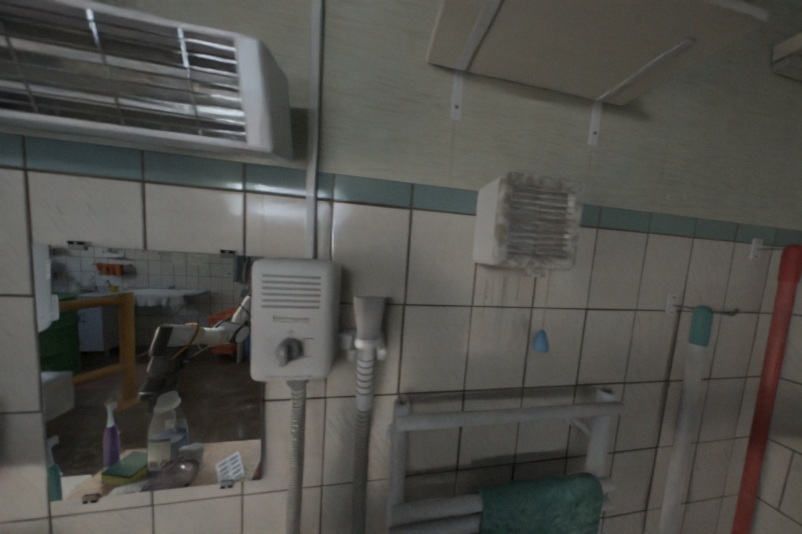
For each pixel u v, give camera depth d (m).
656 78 0.373
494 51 0.343
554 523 0.380
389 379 0.413
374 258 0.387
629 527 0.559
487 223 0.369
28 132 0.294
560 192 0.346
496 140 0.406
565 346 0.474
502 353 0.449
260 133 0.252
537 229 0.349
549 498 0.372
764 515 0.603
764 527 0.602
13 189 0.297
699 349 0.459
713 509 0.608
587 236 0.459
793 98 0.521
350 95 0.357
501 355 0.449
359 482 0.336
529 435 0.479
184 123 0.283
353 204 0.373
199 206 0.335
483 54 0.349
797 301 0.573
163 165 0.323
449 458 0.451
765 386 0.512
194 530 0.378
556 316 0.463
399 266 0.396
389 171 0.379
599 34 0.308
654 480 0.558
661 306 0.509
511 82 0.401
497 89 0.397
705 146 0.489
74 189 0.308
